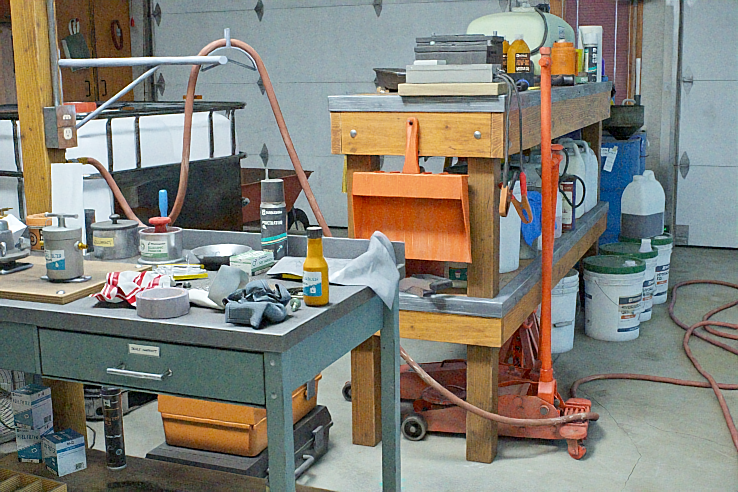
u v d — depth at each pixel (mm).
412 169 3018
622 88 6900
